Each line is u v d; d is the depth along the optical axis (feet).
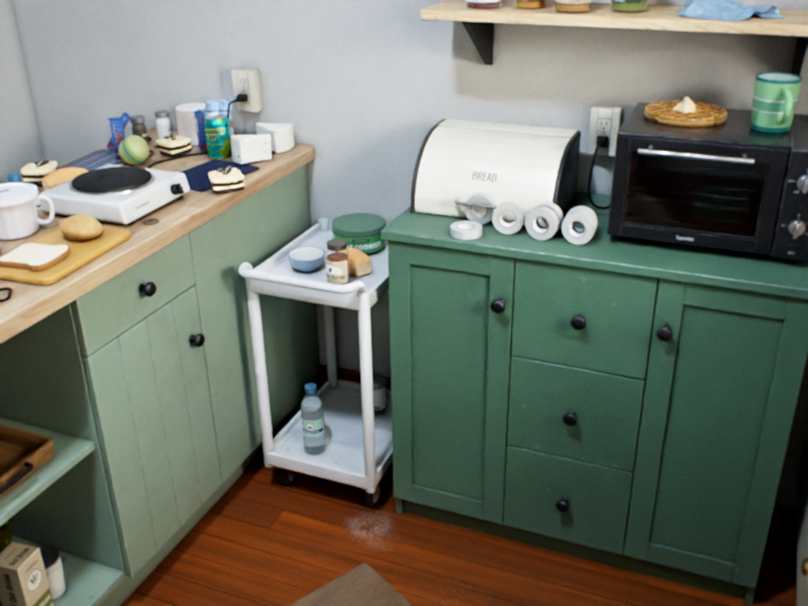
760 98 5.903
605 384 6.517
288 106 8.191
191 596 7.091
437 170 6.882
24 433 6.101
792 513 7.904
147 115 8.865
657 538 6.948
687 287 5.959
